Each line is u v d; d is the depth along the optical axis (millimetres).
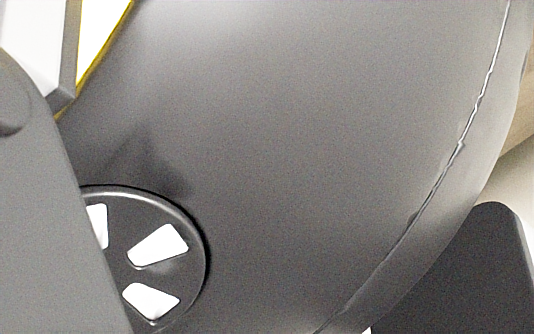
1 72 75
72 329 70
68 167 78
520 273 139
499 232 145
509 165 371
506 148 363
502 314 138
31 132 77
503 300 139
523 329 135
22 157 75
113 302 74
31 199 74
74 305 71
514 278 140
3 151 74
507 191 368
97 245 76
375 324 151
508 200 367
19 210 72
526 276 139
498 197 369
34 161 76
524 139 363
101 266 75
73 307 71
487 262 144
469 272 145
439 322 144
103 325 73
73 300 72
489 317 139
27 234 72
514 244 142
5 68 76
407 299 150
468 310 142
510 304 138
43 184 75
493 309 139
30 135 77
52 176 76
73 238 75
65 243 74
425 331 145
